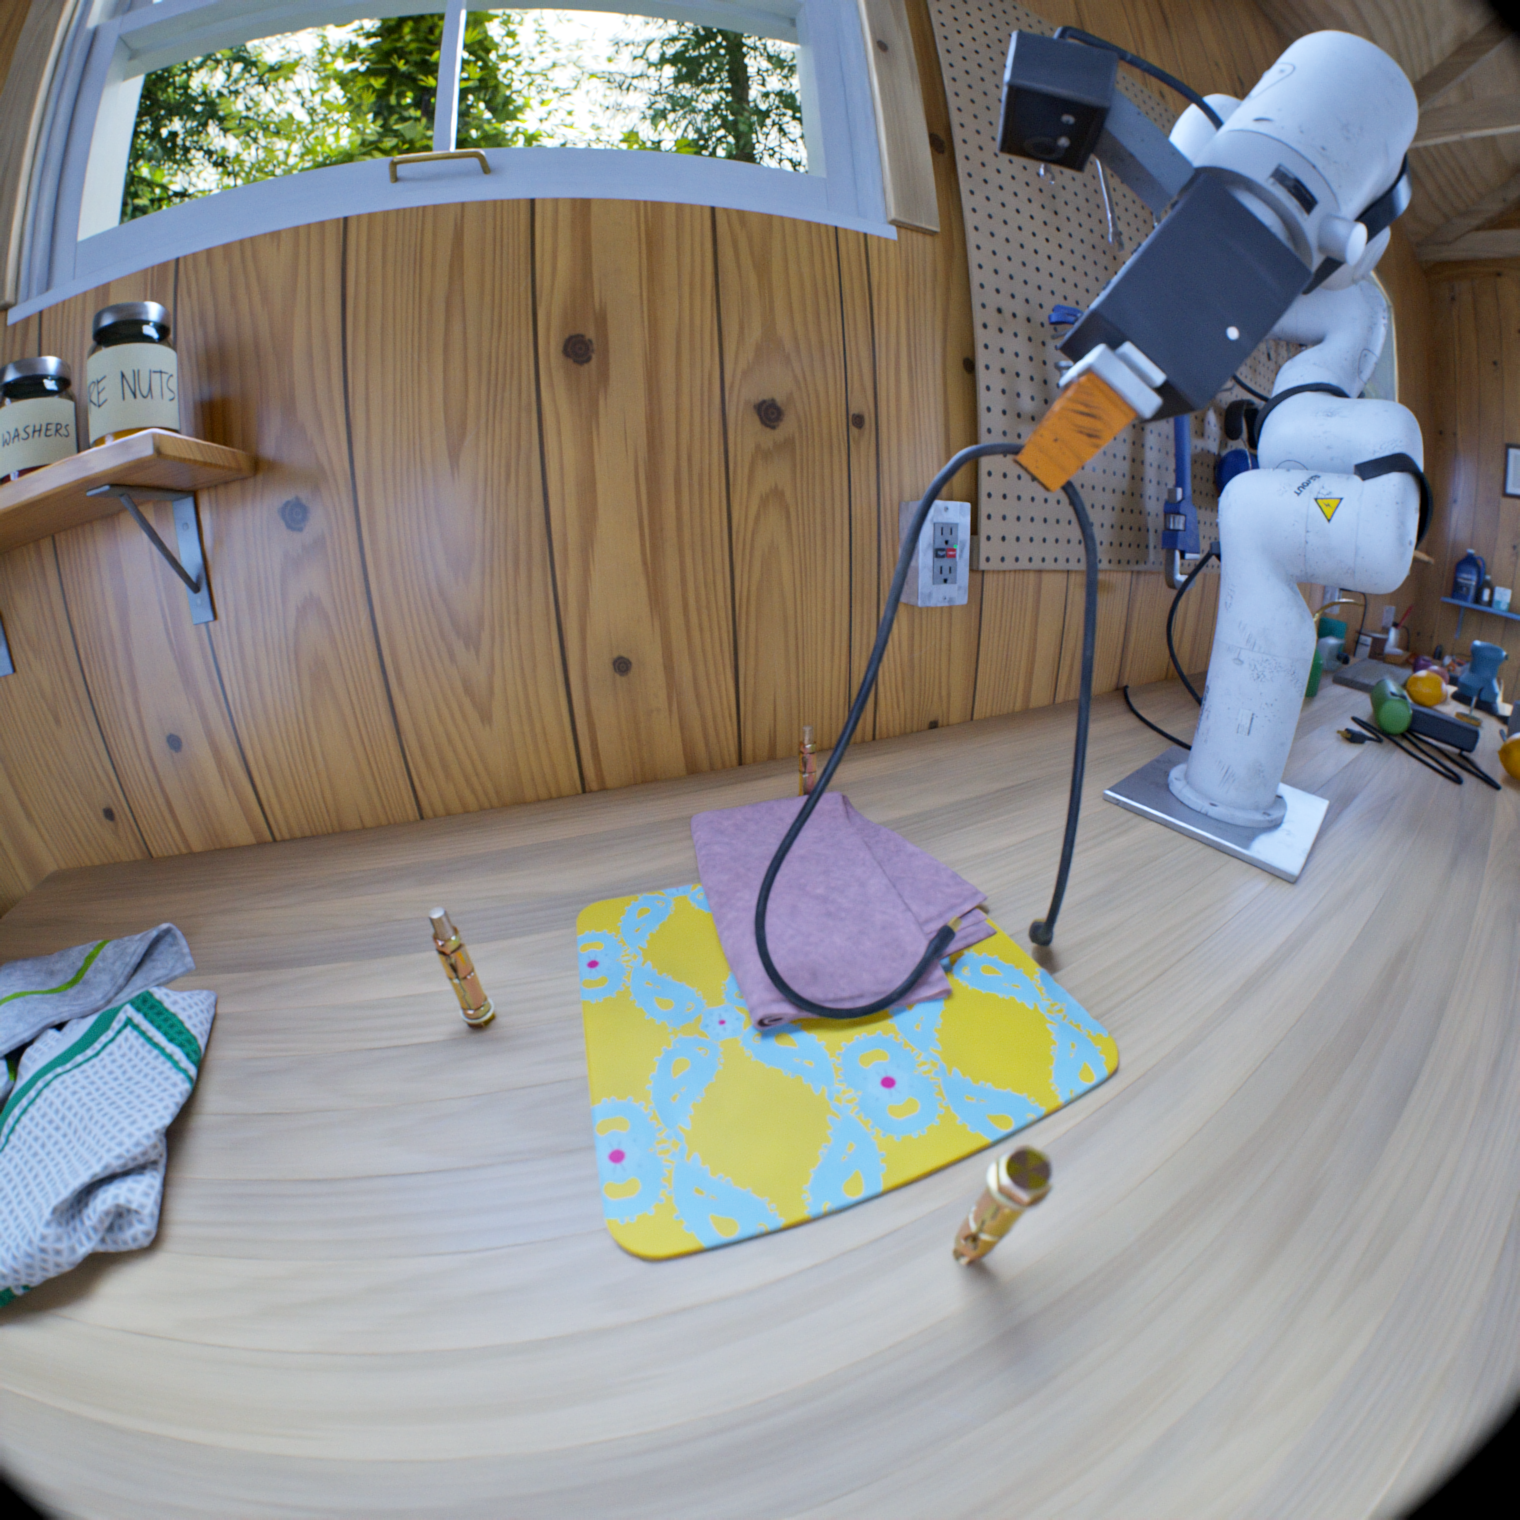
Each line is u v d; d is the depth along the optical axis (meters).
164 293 0.262
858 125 0.402
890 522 0.558
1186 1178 0.145
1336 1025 0.182
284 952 0.308
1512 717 0.388
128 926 0.303
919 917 0.326
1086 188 0.459
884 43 0.344
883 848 0.406
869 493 0.540
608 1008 0.280
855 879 0.362
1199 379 0.149
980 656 0.656
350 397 0.363
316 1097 0.207
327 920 0.346
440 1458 0.072
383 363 0.363
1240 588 0.347
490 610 0.463
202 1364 0.072
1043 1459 0.066
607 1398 0.102
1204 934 0.279
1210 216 0.117
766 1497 0.070
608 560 0.483
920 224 0.440
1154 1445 0.056
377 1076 0.227
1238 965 0.247
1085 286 0.507
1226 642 0.372
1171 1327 0.092
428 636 0.452
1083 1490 0.051
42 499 0.196
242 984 0.273
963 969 0.289
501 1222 0.164
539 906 0.374
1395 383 1.013
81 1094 0.135
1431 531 1.585
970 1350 0.108
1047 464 0.211
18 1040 0.145
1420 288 1.046
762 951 0.269
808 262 0.440
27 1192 0.081
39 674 0.312
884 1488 0.069
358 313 0.340
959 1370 0.102
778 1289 0.141
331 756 0.452
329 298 0.325
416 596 0.438
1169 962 0.265
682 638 0.529
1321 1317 0.066
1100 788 0.484
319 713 0.437
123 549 0.323
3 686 0.295
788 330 0.459
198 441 0.264
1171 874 0.344
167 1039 0.190
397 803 0.487
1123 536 0.648
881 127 0.390
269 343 0.320
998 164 0.422
